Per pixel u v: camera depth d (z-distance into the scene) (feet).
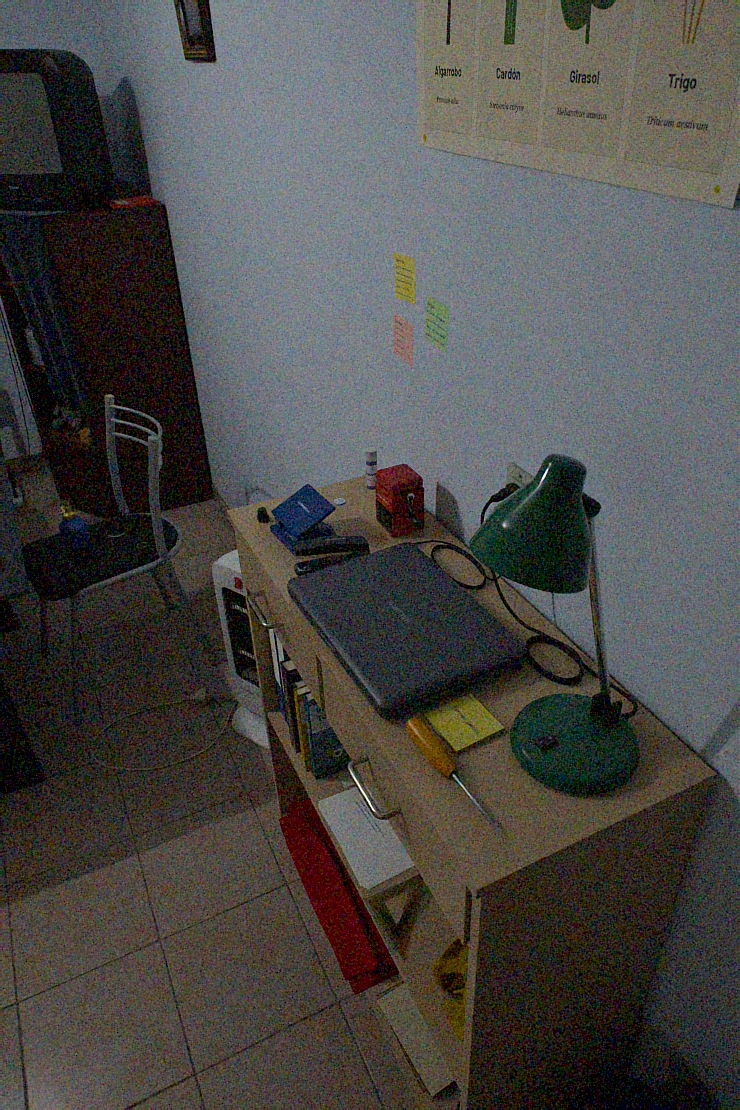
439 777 3.115
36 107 8.541
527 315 3.469
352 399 5.613
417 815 3.116
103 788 7.076
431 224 3.998
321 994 5.472
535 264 3.323
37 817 6.833
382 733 3.324
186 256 9.104
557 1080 4.067
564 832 2.880
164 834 6.637
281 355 6.842
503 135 3.271
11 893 6.222
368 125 4.321
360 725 3.520
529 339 3.503
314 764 5.246
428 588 3.990
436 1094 4.754
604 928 3.376
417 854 3.256
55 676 8.375
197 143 7.450
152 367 10.201
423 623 3.753
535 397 3.579
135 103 9.386
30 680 8.336
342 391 5.749
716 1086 3.739
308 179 5.275
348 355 5.462
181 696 8.045
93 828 6.715
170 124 8.168
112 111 10.712
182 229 8.927
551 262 3.225
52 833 6.687
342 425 5.937
